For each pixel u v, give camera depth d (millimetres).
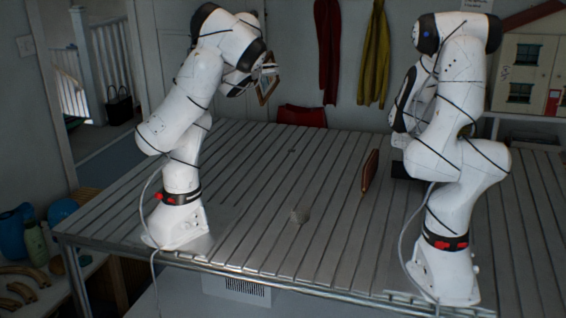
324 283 1302
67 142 2393
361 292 1269
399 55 2595
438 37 1176
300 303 2063
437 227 1233
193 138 1423
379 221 1574
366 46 2516
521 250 1420
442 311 1214
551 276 1312
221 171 1932
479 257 1374
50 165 2320
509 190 1745
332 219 1590
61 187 2409
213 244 1453
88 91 4483
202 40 1233
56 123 2307
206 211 1626
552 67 2089
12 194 2122
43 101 2232
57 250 2053
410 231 1519
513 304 1217
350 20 2595
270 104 2952
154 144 1318
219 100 2939
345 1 2561
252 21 1325
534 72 2119
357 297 1280
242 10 2651
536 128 2518
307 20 2665
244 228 1550
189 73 1221
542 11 2086
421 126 1544
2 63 1996
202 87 1237
